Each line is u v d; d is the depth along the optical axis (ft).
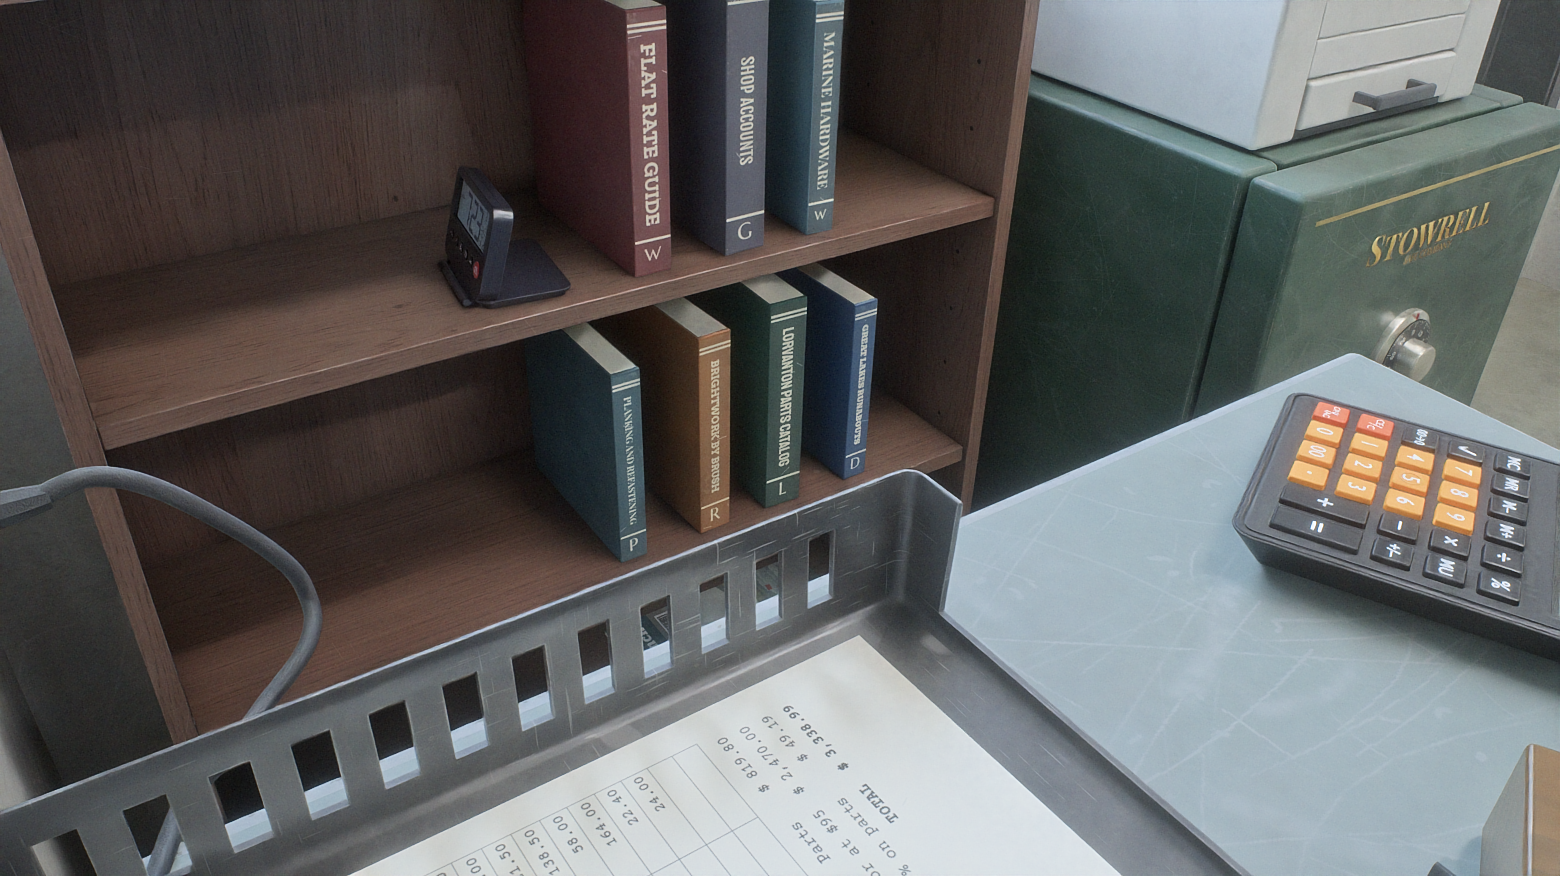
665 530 3.795
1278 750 1.430
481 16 3.382
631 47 2.868
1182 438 2.019
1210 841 1.266
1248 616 1.637
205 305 2.992
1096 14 3.863
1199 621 1.626
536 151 3.515
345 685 1.186
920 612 1.595
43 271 2.287
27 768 3.153
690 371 3.508
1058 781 1.366
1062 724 1.413
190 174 3.133
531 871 1.239
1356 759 1.421
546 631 1.304
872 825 1.303
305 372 2.725
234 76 3.083
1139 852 1.284
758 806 1.321
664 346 3.596
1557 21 7.334
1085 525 1.803
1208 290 3.648
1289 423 1.924
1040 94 4.011
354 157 3.363
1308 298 3.558
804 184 3.396
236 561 3.598
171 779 1.116
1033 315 4.330
